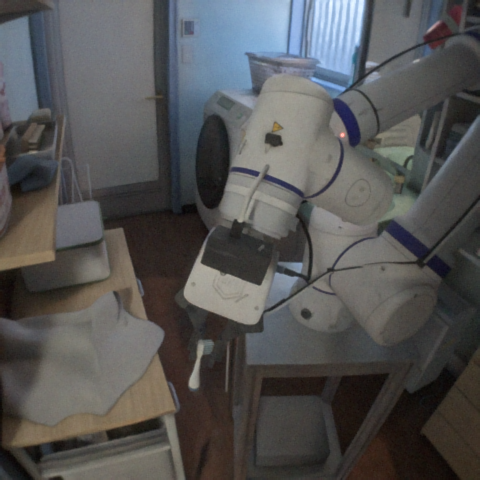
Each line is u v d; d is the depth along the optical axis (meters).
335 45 2.443
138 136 2.778
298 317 0.912
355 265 0.706
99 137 2.657
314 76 2.685
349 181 0.478
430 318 1.518
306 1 2.548
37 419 0.676
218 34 2.498
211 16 2.408
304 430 1.287
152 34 2.415
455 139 1.275
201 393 1.687
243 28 2.540
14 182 0.590
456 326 1.460
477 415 1.161
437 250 0.605
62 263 1.009
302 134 0.424
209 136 2.361
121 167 2.852
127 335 0.900
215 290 0.442
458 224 0.616
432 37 1.208
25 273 0.980
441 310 1.477
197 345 0.455
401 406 1.631
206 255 0.365
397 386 0.876
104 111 2.572
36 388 0.736
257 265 0.359
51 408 0.702
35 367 0.773
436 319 1.483
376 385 1.745
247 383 0.839
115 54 2.389
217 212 2.346
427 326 1.547
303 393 1.707
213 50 2.550
